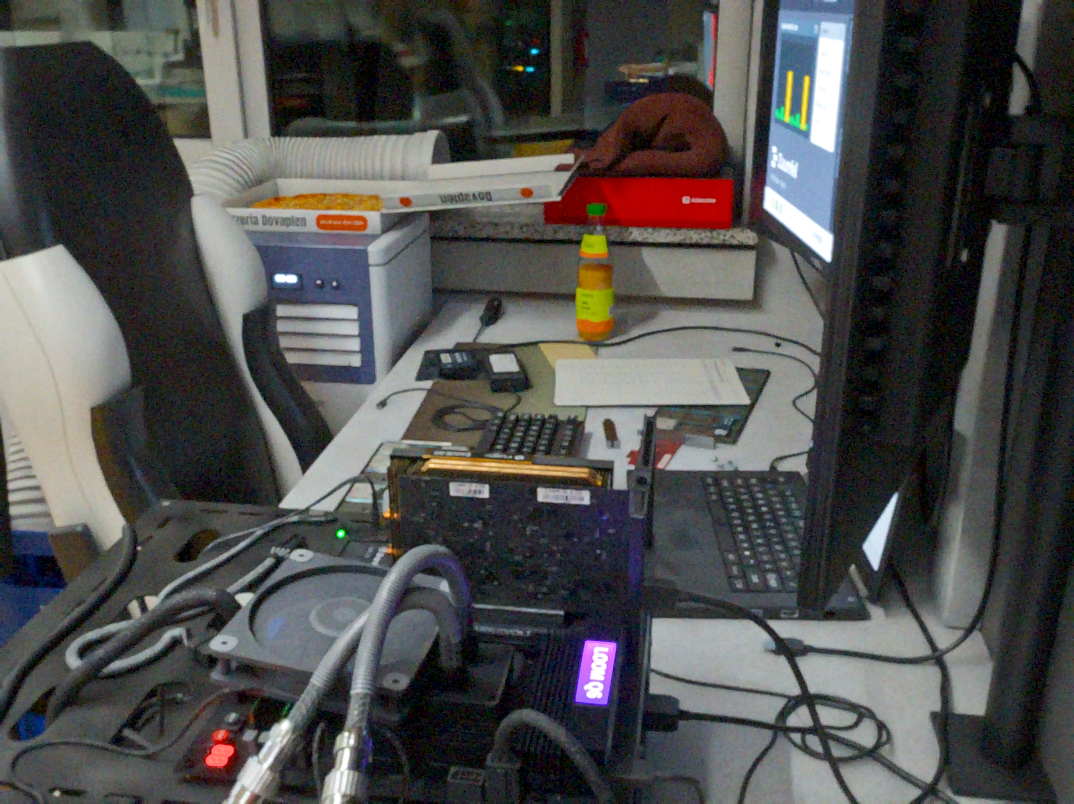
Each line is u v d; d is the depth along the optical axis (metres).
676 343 1.915
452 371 1.759
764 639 1.043
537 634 0.710
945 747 0.872
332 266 1.795
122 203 1.359
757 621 0.715
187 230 1.502
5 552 1.497
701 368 1.761
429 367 1.803
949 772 0.854
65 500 1.271
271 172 2.201
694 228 2.076
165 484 1.295
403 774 0.592
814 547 0.697
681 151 2.097
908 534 1.241
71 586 0.802
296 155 2.209
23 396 1.220
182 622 0.755
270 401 1.612
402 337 1.920
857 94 0.594
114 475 1.250
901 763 0.875
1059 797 0.821
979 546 1.021
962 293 0.746
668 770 0.869
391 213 1.917
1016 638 0.818
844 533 0.723
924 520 1.070
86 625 0.753
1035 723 0.845
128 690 0.682
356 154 2.189
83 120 1.310
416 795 0.580
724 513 1.253
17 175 1.200
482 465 0.715
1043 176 0.891
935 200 0.641
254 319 1.569
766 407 1.620
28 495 1.807
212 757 0.601
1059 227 0.888
